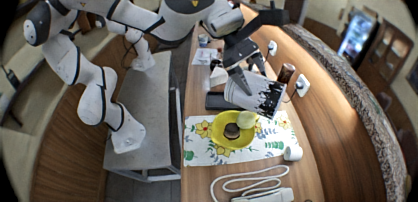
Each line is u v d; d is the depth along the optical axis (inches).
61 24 5.04
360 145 7.90
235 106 23.19
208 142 19.31
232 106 23.19
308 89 19.00
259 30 36.52
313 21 120.80
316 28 128.33
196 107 23.67
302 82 20.12
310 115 18.67
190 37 115.83
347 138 10.27
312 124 18.05
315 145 16.80
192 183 15.26
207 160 17.47
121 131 18.91
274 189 14.24
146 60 37.48
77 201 16.80
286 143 18.79
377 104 7.17
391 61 26.54
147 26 10.47
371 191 4.06
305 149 17.77
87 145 30.12
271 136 19.78
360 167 7.08
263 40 35.05
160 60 42.34
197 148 18.65
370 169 5.45
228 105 23.33
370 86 48.80
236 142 19.07
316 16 114.28
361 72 56.86
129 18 9.10
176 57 90.65
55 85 18.07
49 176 10.55
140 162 20.44
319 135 16.09
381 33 27.86
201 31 49.26
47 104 15.09
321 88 15.70
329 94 14.03
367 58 49.73
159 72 37.70
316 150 16.38
